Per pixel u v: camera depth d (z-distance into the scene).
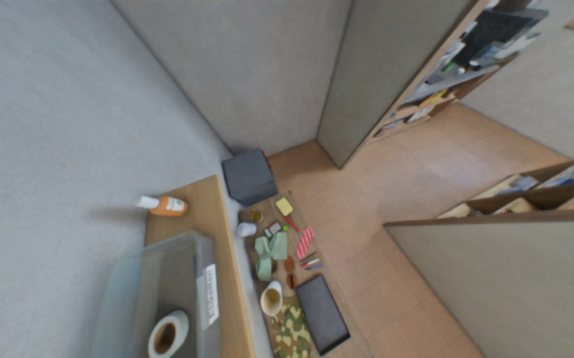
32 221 0.189
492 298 0.849
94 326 0.203
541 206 1.107
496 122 2.240
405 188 1.772
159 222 0.336
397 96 0.886
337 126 1.618
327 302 0.730
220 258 0.287
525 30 1.241
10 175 0.188
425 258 1.199
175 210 0.313
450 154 1.988
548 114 1.841
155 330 0.222
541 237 0.590
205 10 0.703
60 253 0.200
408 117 2.154
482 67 1.485
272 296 0.753
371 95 1.059
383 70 0.909
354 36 0.999
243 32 0.831
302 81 1.279
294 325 0.695
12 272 0.163
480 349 1.059
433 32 0.642
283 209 0.955
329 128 1.795
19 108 0.220
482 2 0.517
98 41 0.430
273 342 0.670
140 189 0.361
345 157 1.719
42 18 0.305
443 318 1.165
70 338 0.181
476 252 0.831
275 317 0.715
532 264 0.644
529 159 1.864
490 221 0.714
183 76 0.896
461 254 0.914
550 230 0.562
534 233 0.603
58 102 0.271
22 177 0.196
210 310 0.216
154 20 0.667
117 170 0.325
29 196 0.195
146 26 0.673
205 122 1.195
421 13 0.653
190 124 0.859
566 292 0.587
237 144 1.657
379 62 0.912
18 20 0.264
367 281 1.323
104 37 0.461
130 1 0.600
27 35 0.267
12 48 0.240
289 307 0.731
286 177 1.975
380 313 1.206
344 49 1.118
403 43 0.759
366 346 0.645
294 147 2.257
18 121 0.213
